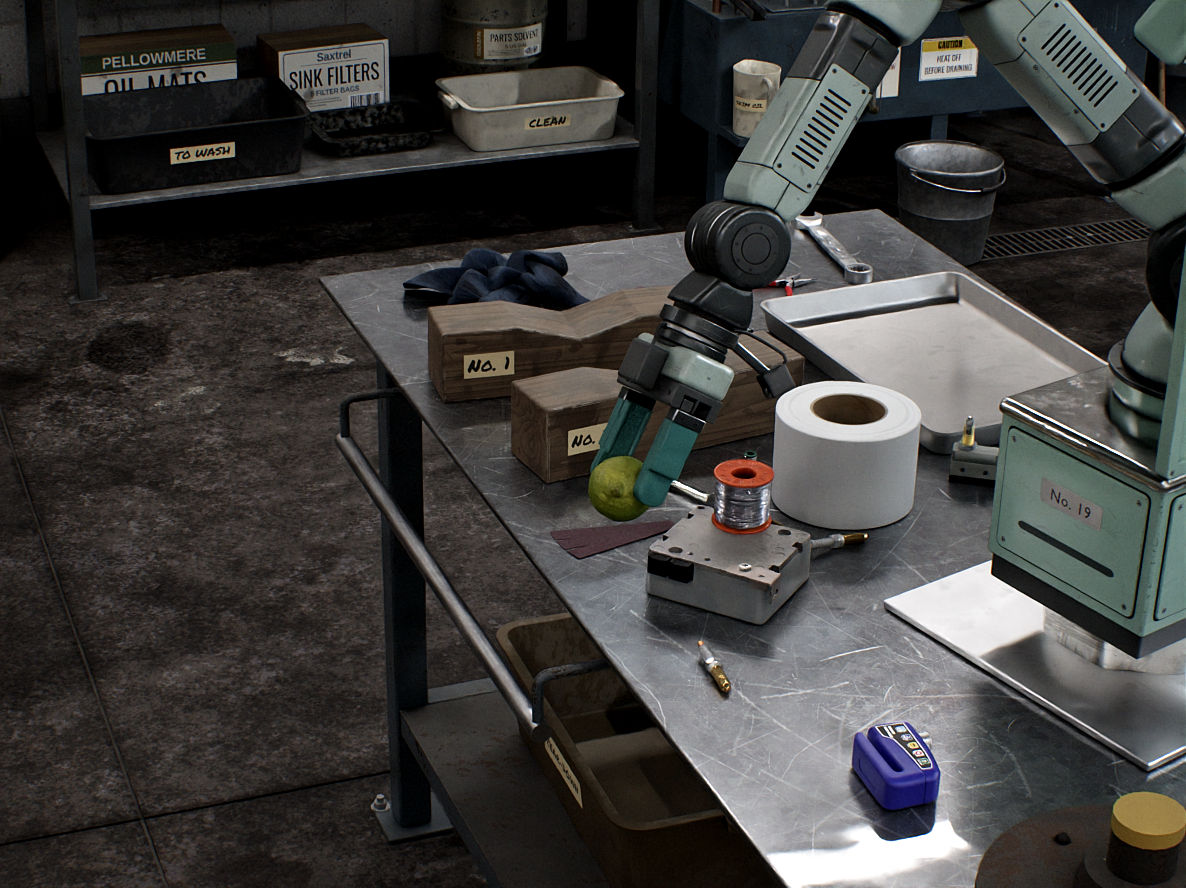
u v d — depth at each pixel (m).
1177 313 1.778
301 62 5.493
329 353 4.816
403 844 3.181
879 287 2.824
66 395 4.592
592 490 1.831
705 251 1.824
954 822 1.804
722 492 2.149
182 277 5.221
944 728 1.935
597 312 2.603
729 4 5.308
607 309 2.603
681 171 5.997
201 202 5.713
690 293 1.828
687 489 2.336
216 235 5.486
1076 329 5.025
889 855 1.761
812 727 1.935
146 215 5.618
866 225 3.125
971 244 5.344
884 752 1.849
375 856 3.153
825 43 1.824
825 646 2.062
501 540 4.043
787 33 5.256
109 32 5.561
